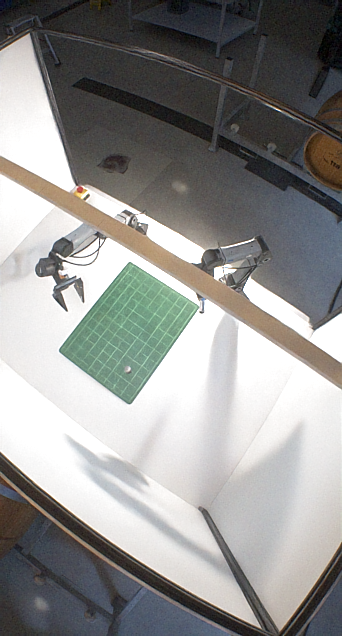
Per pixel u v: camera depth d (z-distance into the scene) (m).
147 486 1.149
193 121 3.215
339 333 1.192
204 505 1.333
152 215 2.797
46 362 1.543
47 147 1.479
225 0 2.874
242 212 2.812
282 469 0.923
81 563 1.924
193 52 3.741
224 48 3.803
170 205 2.832
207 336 1.582
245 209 2.823
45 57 3.772
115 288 1.661
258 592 0.561
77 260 1.717
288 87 3.498
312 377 1.202
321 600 0.392
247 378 1.516
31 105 1.221
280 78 3.566
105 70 3.584
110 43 0.847
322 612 1.749
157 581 0.414
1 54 0.928
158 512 0.882
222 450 1.412
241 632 0.380
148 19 3.741
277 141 3.131
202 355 1.553
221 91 2.395
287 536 0.636
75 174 1.788
